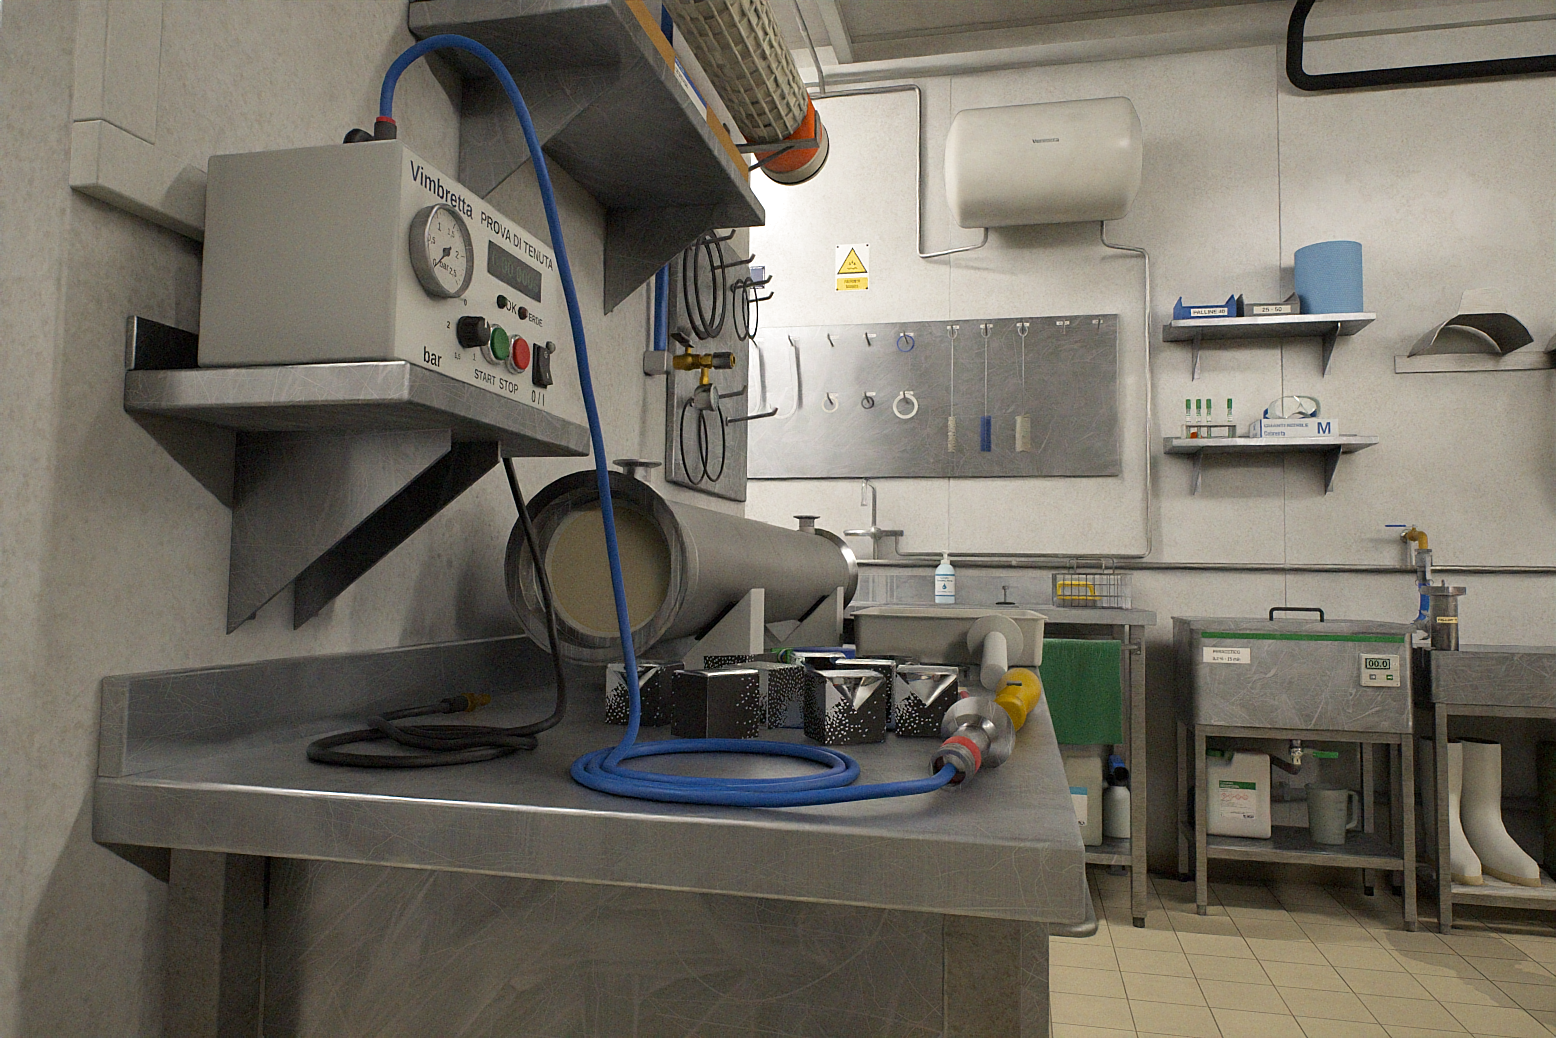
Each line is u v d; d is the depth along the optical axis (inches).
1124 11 144.25
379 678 34.60
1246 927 116.89
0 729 23.50
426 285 26.04
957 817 21.71
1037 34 149.61
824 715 30.96
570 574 39.64
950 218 151.97
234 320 25.86
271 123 30.69
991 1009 21.01
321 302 25.34
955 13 145.40
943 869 20.25
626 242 55.36
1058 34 149.20
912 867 20.39
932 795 23.91
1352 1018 92.60
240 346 25.78
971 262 150.76
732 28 57.45
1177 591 141.59
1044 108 135.37
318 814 23.34
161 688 25.78
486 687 41.59
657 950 24.26
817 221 156.29
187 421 27.38
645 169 50.04
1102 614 117.99
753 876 21.07
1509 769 131.46
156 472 26.59
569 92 40.09
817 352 154.31
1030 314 148.41
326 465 28.53
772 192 158.17
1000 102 151.37
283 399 24.49
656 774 23.80
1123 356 145.19
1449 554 134.57
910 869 20.39
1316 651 119.67
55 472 23.80
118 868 25.48
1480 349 135.35
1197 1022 91.25
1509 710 115.46
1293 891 131.01
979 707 27.56
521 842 22.22
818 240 156.06
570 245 51.27
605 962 24.52
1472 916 122.06
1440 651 116.90
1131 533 143.40
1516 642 132.22
